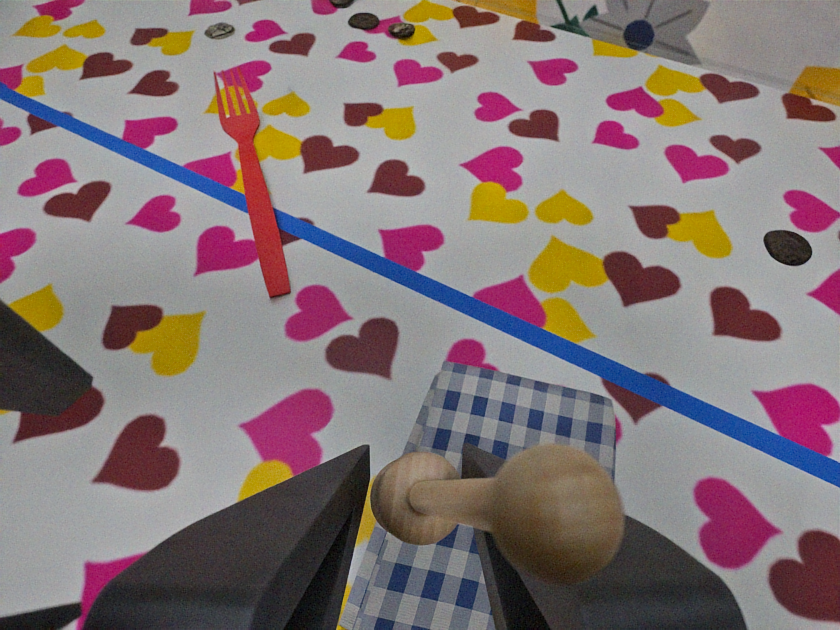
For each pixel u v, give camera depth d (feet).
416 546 0.742
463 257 1.119
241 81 1.353
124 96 1.448
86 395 0.938
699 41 1.478
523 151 1.315
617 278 1.086
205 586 0.224
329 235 1.154
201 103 1.429
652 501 0.833
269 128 1.368
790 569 0.777
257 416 0.915
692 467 0.863
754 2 1.356
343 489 0.364
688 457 0.873
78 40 1.612
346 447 0.883
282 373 0.962
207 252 1.127
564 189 1.237
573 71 1.515
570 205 1.207
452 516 0.272
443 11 1.711
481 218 1.184
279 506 0.313
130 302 1.053
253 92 1.458
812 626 0.736
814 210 1.197
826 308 1.043
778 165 1.284
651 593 0.220
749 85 1.475
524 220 1.180
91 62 1.543
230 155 1.307
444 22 1.671
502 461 0.403
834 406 0.924
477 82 1.484
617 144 1.330
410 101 1.434
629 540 0.265
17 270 1.100
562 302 1.052
